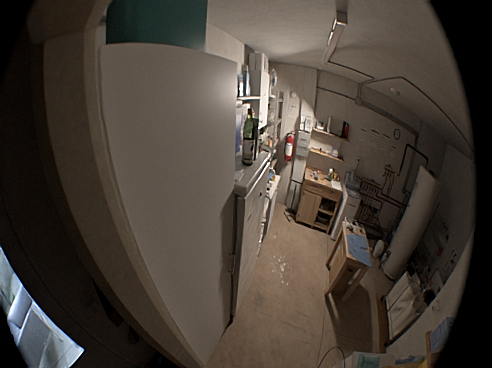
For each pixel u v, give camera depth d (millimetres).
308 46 1203
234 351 1314
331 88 2089
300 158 2824
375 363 378
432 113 527
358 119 1986
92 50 92
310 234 2705
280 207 3361
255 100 1837
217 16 860
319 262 2197
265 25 967
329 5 445
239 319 1617
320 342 1254
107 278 167
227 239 891
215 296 920
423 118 925
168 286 465
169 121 351
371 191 2178
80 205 123
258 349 1323
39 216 266
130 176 283
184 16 355
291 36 1081
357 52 804
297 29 899
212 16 856
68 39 57
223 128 595
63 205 101
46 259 290
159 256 407
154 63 262
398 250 1421
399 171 1694
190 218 520
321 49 1150
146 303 253
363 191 2318
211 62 430
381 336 938
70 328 350
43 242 282
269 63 2504
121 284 194
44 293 237
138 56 223
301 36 1013
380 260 1932
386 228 2144
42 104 54
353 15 407
